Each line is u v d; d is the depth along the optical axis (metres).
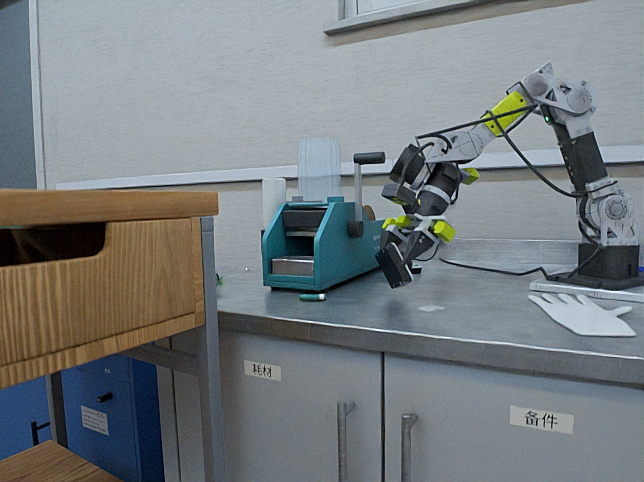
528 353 0.478
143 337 0.522
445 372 0.553
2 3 2.236
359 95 1.278
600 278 0.742
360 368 0.607
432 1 1.132
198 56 1.536
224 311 0.671
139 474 0.877
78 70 1.842
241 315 0.656
